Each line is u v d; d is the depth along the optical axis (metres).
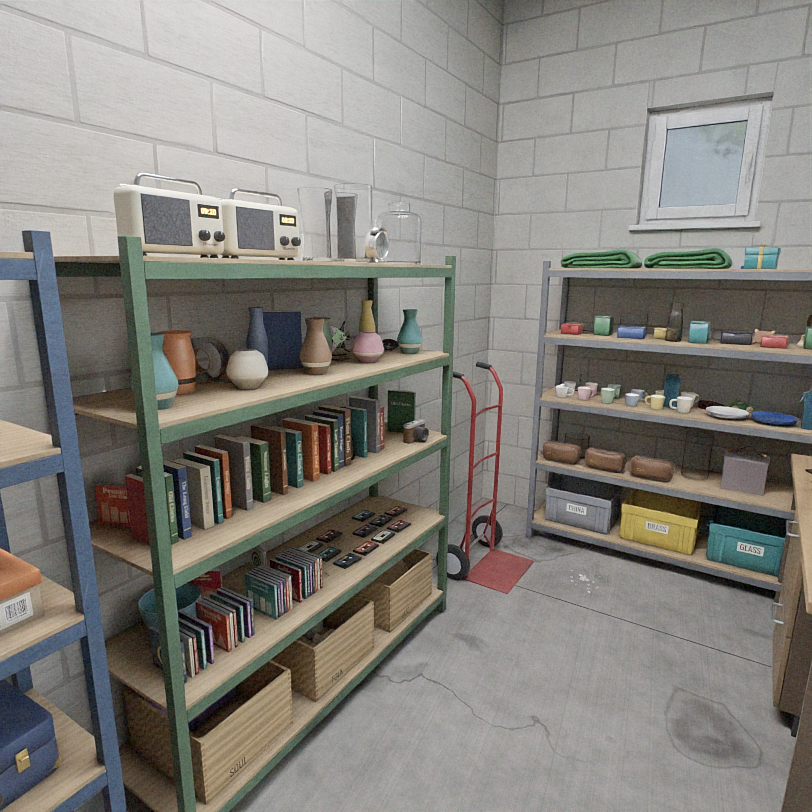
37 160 1.420
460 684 2.298
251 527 1.631
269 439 1.852
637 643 2.564
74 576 1.201
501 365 3.910
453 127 3.130
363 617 2.230
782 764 1.937
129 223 1.257
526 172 3.565
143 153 1.650
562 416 3.743
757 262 2.681
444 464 2.607
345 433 2.117
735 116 2.981
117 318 1.649
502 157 3.629
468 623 2.697
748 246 3.009
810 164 2.805
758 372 3.095
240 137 1.931
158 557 1.352
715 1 2.884
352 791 1.820
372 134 2.537
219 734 1.646
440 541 2.704
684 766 1.925
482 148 3.458
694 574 3.159
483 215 3.590
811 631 1.958
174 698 1.446
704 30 2.934
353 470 2.105
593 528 3.398
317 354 1.902
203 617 1.732
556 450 3.402
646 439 3.482
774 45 2.792
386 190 2.681
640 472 3.158
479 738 2.032
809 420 2.714
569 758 1.953
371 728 2.072
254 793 1.810
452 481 3.723
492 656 2.467
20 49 1.358
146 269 1.227
